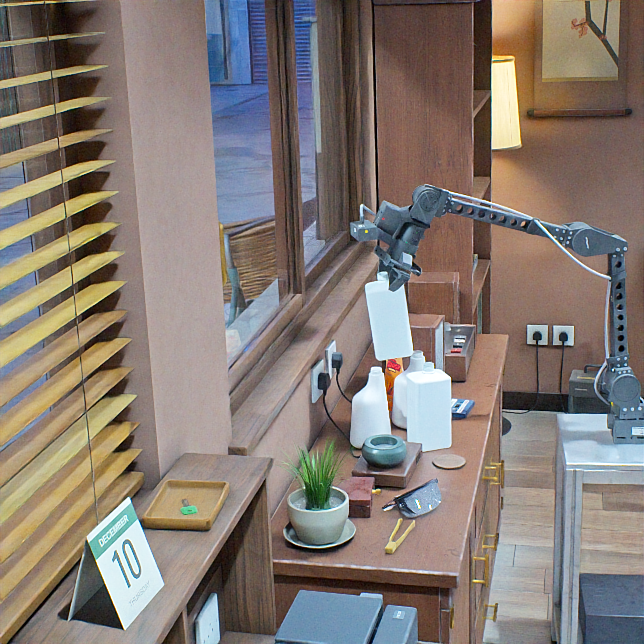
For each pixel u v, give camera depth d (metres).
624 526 3.918
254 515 1.839
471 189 3.522
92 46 1.595
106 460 1.718
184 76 1.830
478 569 2.814
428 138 3.505
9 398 1.340
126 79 1.598
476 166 4.252
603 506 4.071
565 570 2.840
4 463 1.381
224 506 1.659
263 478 1.772
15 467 1.368
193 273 1.901
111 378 1.669
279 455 2.495
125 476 1.752
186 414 1.886
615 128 4.573
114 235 1.672
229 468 1.788
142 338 1.711
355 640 1.647
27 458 1.393
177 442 1.847
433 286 3.424
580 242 2.689
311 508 2.273
